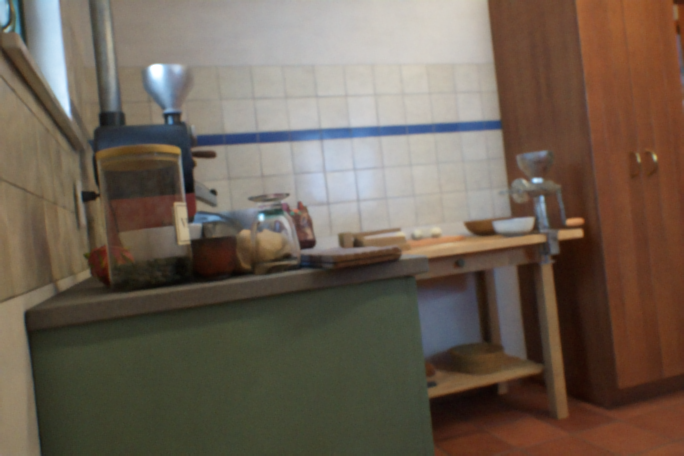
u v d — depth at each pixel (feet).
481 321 9.282
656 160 7.866
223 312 2.759
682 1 11.515
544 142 8.578
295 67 8.409
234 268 3.073
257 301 2.816
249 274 3.087
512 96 9.188
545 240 7.370
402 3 9.040
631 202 7.883
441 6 9.274
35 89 3.216
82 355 2.546
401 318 3.071
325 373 2.917
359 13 8.786
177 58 7.851
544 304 7.761
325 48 8.577
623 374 7.713
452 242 7.774
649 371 7.866
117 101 5.945
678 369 8.043
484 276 9.086
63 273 3.679
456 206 9.215
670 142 8.168
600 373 7.967
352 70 8.709
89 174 6.358
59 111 3.779
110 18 5.975
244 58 8.161
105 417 2.567
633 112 7.977
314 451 2.881
